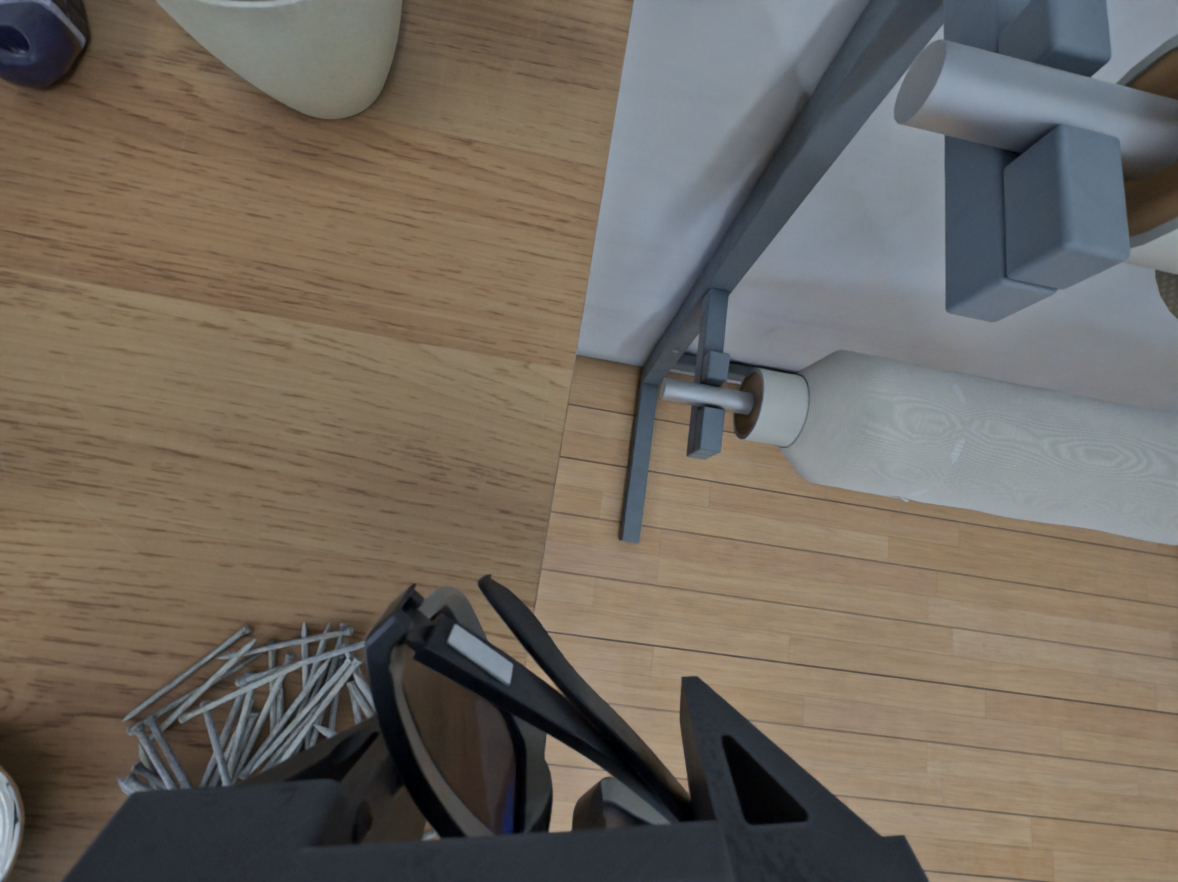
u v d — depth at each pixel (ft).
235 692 0.576
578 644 3.454
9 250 0.670
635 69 1.521
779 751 0.328
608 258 2.527
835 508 3.881
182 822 0.225
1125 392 3.151
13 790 0.520
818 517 3.850
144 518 0.626
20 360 0.645
